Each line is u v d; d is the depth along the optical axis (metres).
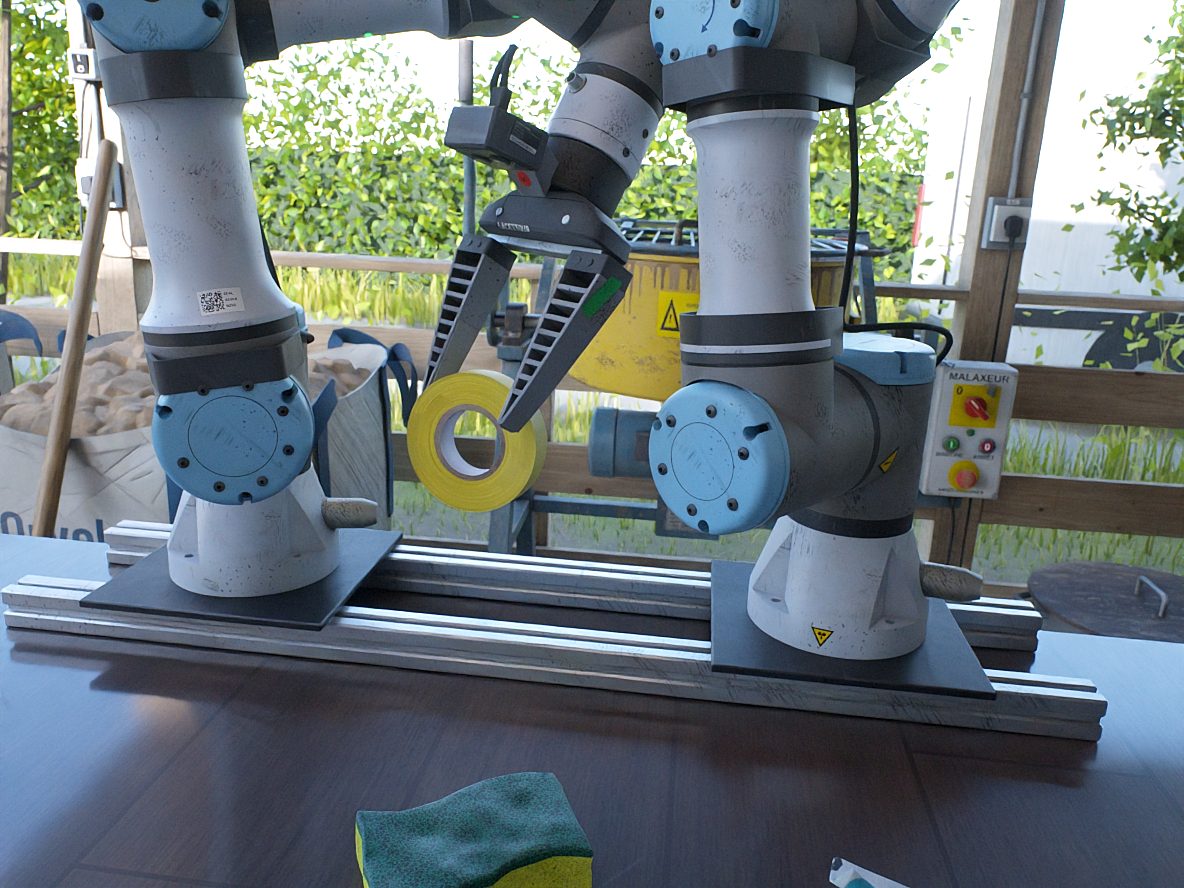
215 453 0.537
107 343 2.428
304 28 0.605
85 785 0.522
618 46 0.553
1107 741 0.607
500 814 0.473
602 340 1.848
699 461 0.528
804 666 0.612
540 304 2.201
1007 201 2.275
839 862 0.474
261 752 0.558
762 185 0.505
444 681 0.645
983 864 0.490
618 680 0.638
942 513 2.539
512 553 2.708
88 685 0.622
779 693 0.626
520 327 2.043
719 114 0.502
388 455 2.303
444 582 0.774
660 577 0.757
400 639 0.652
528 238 0.579
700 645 0.647
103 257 2.599
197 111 0.507
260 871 0.464
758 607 0.664
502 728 0.593
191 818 0.499
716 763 0.566
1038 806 0.539
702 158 0.523
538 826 0.465
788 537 0.650
